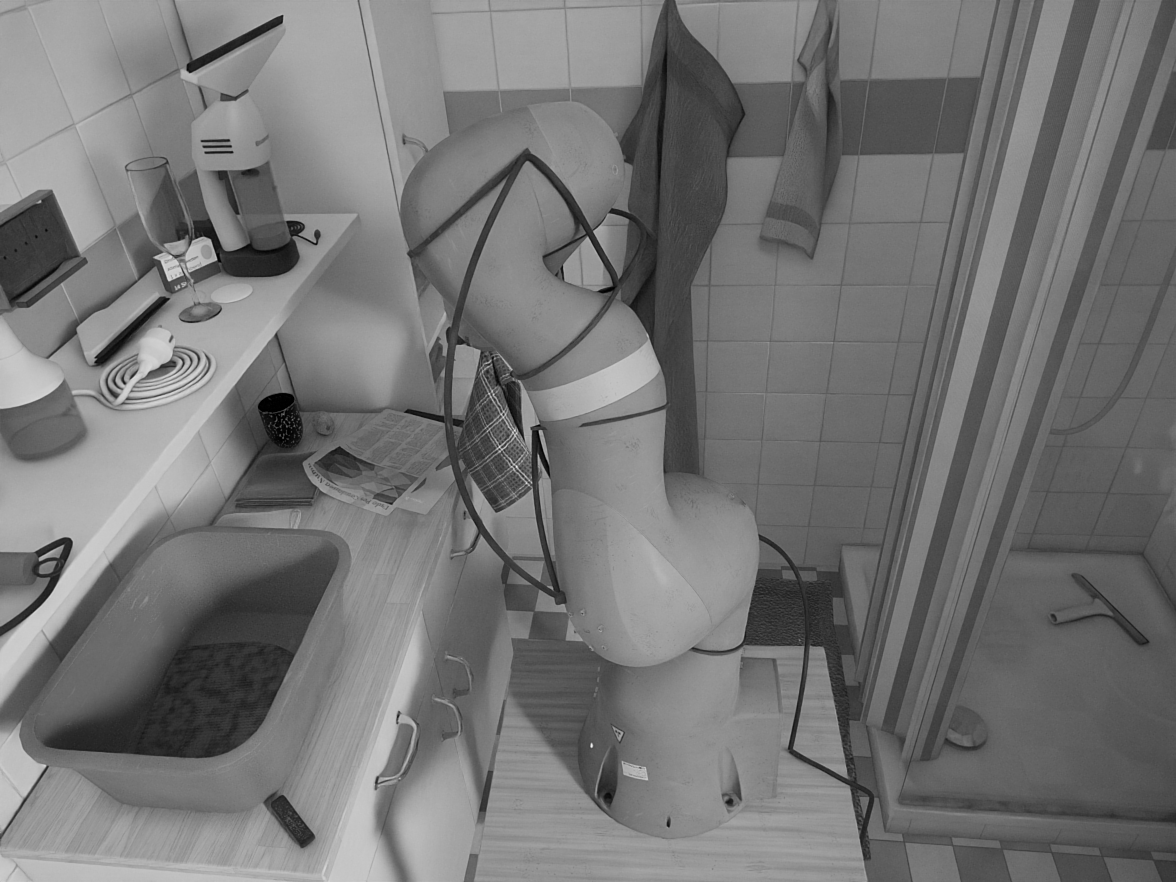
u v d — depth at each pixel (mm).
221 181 1261
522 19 1701
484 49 1743
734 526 887
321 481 1599
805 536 2437
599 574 829
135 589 1218
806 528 2418
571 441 834
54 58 1152
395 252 1632
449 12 1709
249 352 1136
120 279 1295
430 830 1507
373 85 1449
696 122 1649
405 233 790
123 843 1062
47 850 1060
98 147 1241
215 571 1321
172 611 1288
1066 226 1115
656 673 985
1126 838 1772
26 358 916
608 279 2021
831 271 1950
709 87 1632
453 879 1667
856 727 2065
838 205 1858
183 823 1079
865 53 1672
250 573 1317
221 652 1284
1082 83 1050
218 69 1085
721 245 1940
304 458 1645
